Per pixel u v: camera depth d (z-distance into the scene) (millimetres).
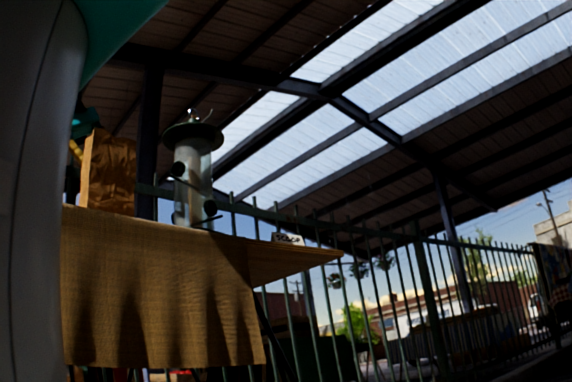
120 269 589
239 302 747
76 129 792
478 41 8168
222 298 723
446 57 8485
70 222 546
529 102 9691
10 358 143
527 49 8364
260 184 11628
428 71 8779
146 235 654
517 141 10913
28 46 209
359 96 9270
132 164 777
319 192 12366
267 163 11072
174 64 6031
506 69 8814
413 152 10718
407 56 8424
